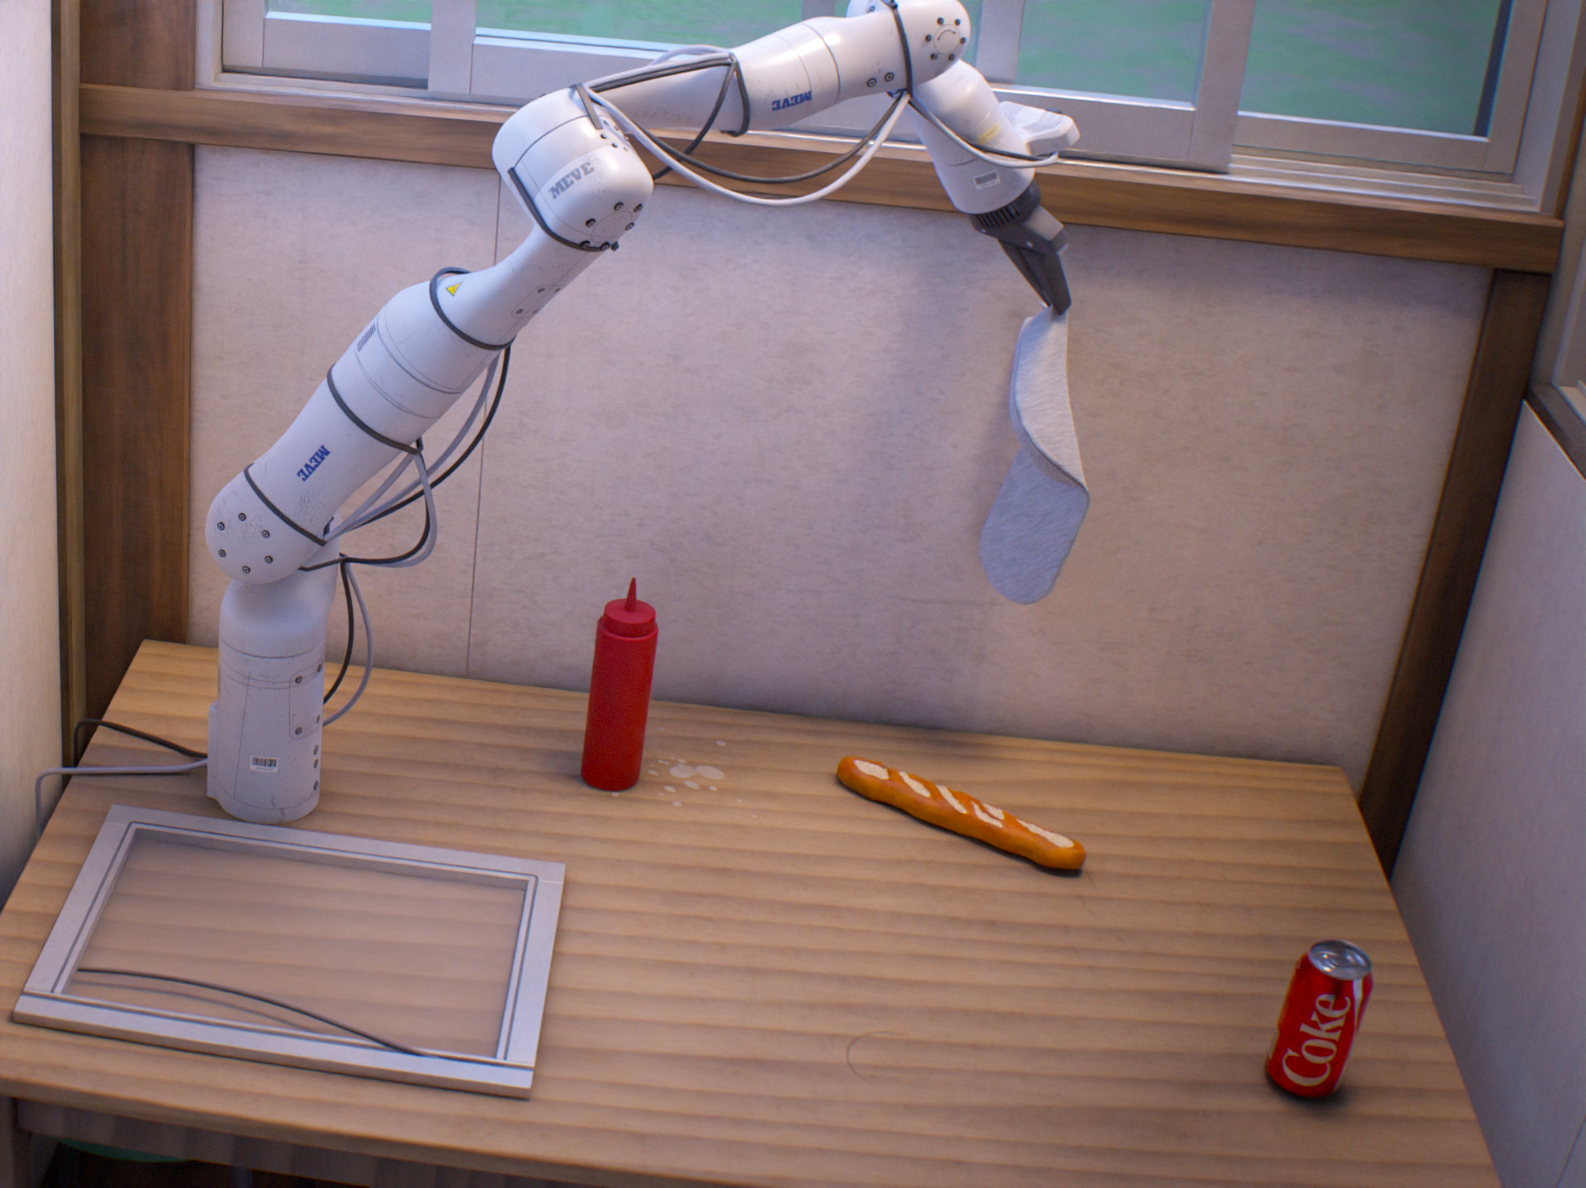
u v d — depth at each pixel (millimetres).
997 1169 1523
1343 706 2017
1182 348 1924
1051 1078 1616
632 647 1930
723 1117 1581
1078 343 1942
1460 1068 1794
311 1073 1623
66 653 2195
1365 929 1782
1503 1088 1690
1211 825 1935
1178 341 1923
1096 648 2046
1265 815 1949
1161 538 1993
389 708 2115
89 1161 2429
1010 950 1768
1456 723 1939
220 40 2035
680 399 2037
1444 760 1958
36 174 1962
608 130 1611
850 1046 1656
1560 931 1630
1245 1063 1624
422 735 2072
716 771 2022
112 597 2217
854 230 1946
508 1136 1561
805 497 2048
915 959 1758
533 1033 1654
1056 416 1864
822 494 2043
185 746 2043
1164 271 1903
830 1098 1600
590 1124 1574
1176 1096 1591
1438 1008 1873
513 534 2120
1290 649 2007
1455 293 1854
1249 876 1859
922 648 2081
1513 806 1771
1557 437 1774
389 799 1971
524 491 2101
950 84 1734
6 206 1885
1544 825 1697
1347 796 1976
